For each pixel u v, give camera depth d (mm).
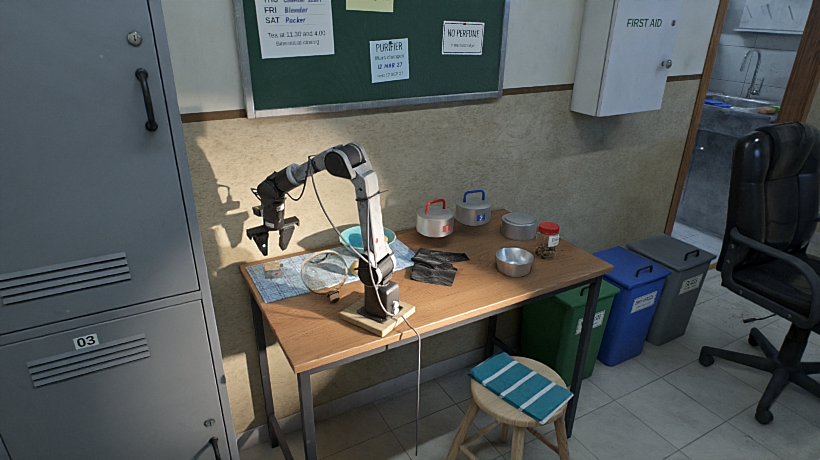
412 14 1555
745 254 2051
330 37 1459
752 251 2040
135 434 1143
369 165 1231
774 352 2277
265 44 1380
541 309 2127
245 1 1318
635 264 2281
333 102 1536
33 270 920
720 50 3921
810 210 2154
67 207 911
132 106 903
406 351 2102
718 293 2949
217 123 1411
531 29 1811
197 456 1246
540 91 1938
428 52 1629
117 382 1077
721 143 3480
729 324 2661
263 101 1434
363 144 1655
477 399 1495
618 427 1998
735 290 2072
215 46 1337
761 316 2734
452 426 1991
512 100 1888
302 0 1385
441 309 1379
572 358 2126
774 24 3558
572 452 1883
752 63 3742
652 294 2235
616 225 2489
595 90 1919
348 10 1456
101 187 926
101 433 1102
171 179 980
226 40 1345
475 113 1827
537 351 2219
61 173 887
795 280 2066
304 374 1204
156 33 880
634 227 2570
